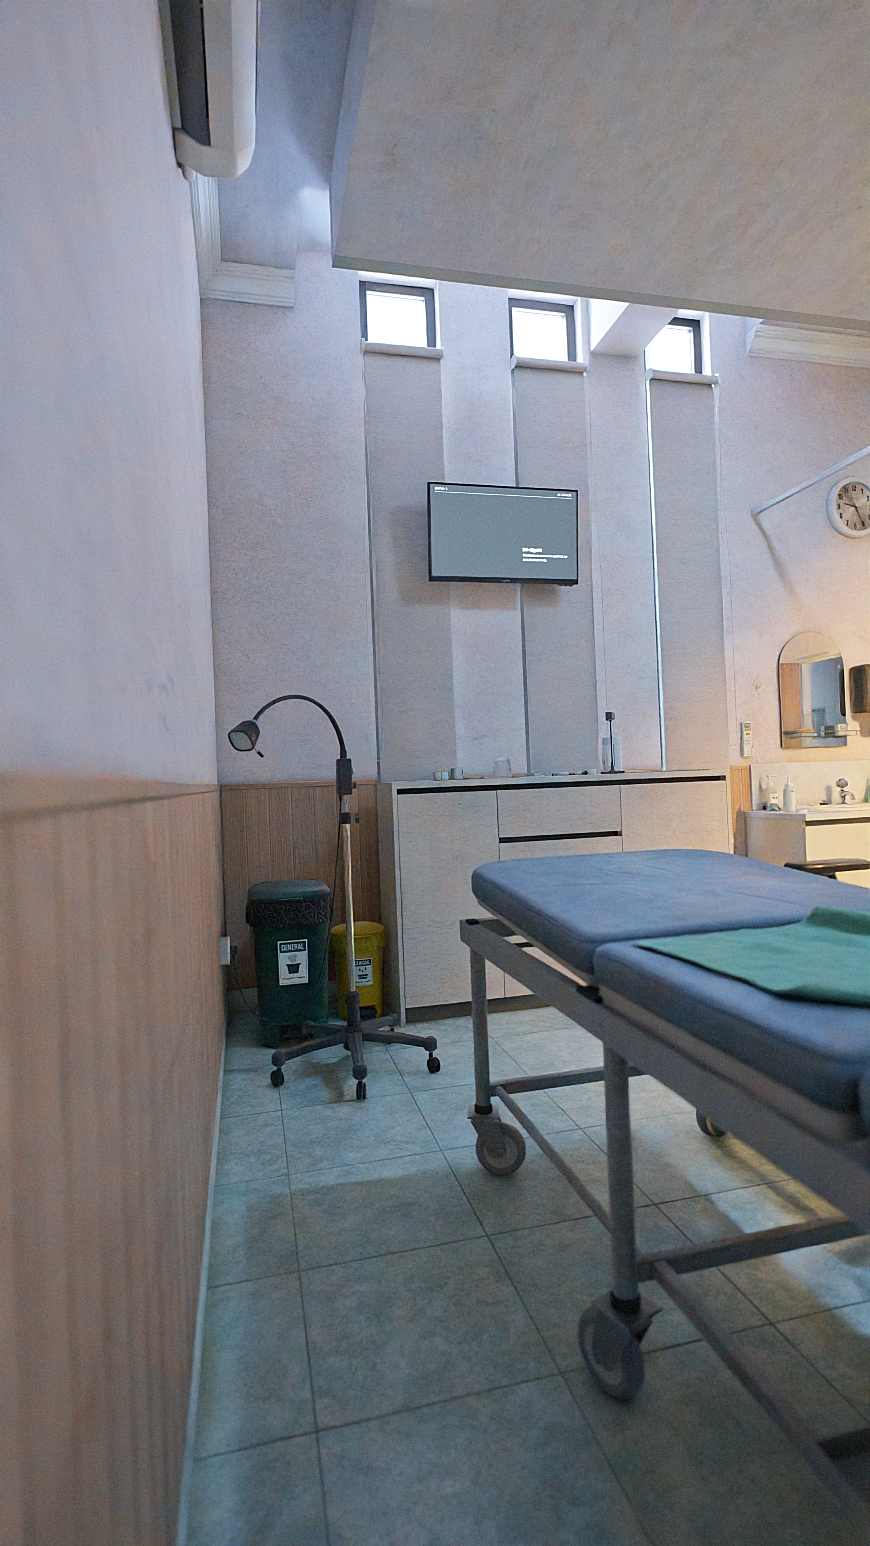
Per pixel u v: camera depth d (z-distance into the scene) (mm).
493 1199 1799
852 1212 705
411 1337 1364
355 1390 1250
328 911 2972
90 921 547
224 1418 1205
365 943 3155
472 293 3700
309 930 2921
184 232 2318
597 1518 1020
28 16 503
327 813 3477
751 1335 1338
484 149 2425
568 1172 1492
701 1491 1053
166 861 1069
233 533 3412
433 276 3028
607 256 2948
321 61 2429
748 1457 1102
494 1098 2364
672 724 3878
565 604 3756
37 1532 374
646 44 2097
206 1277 1527
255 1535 1016
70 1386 446
